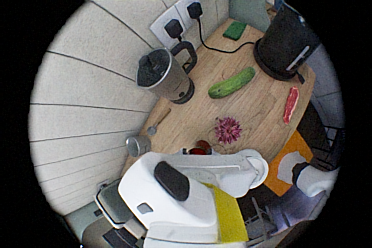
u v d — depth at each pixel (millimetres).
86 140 163
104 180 346
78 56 57
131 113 264
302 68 128
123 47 115
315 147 469
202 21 175
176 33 144
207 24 195
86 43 54
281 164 282
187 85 227
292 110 166
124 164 444
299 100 155
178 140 312
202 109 278
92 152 201
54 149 69
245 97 230
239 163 130
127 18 73
